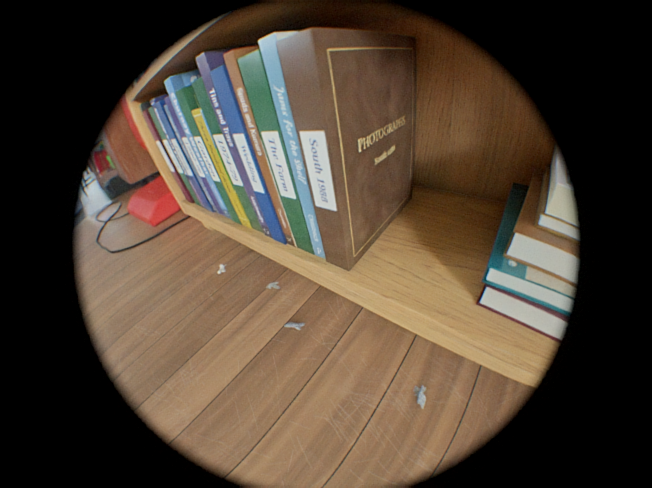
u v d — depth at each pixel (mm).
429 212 342
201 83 233
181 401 263
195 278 455
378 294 242
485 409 204
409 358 267
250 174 279
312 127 177
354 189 226
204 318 369
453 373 242
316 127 175
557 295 150
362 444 206
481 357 194
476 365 243
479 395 217
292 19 212
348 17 243
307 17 215
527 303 168
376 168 249
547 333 167
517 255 177
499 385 219
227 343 325
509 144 278
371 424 219
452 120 309
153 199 699
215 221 462
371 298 255
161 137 420
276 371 282
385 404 232
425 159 373
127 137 772
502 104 254
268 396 259
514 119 255
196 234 600
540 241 154
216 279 442
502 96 248
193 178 428
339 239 246
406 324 241
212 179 371
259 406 251
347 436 214
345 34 149
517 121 254
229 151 285
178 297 419
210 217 469
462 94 279
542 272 163
